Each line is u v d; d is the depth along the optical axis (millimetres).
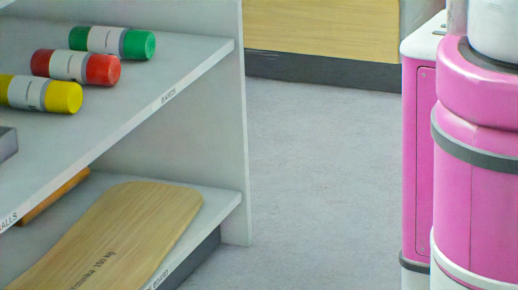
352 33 3380
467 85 1371
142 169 2791
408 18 3352
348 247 2743
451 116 1418
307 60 3538
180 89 2407
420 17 3443
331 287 2602
